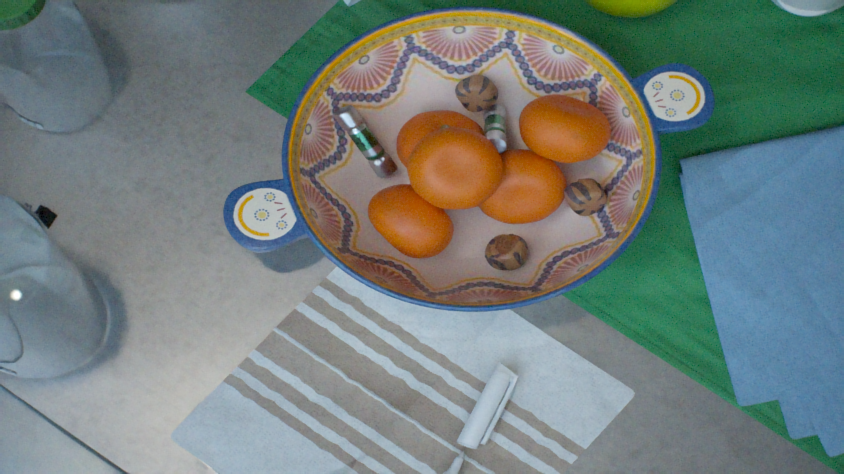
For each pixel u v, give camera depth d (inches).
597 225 44.40
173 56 46.97
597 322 45.07
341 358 44.81
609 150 44.87
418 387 44.59
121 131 46.43
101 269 45.47
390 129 45.85
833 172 45.85
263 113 46.55
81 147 46.32
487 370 44.73
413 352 44.85
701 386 44.63
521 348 44.87
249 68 46.87
